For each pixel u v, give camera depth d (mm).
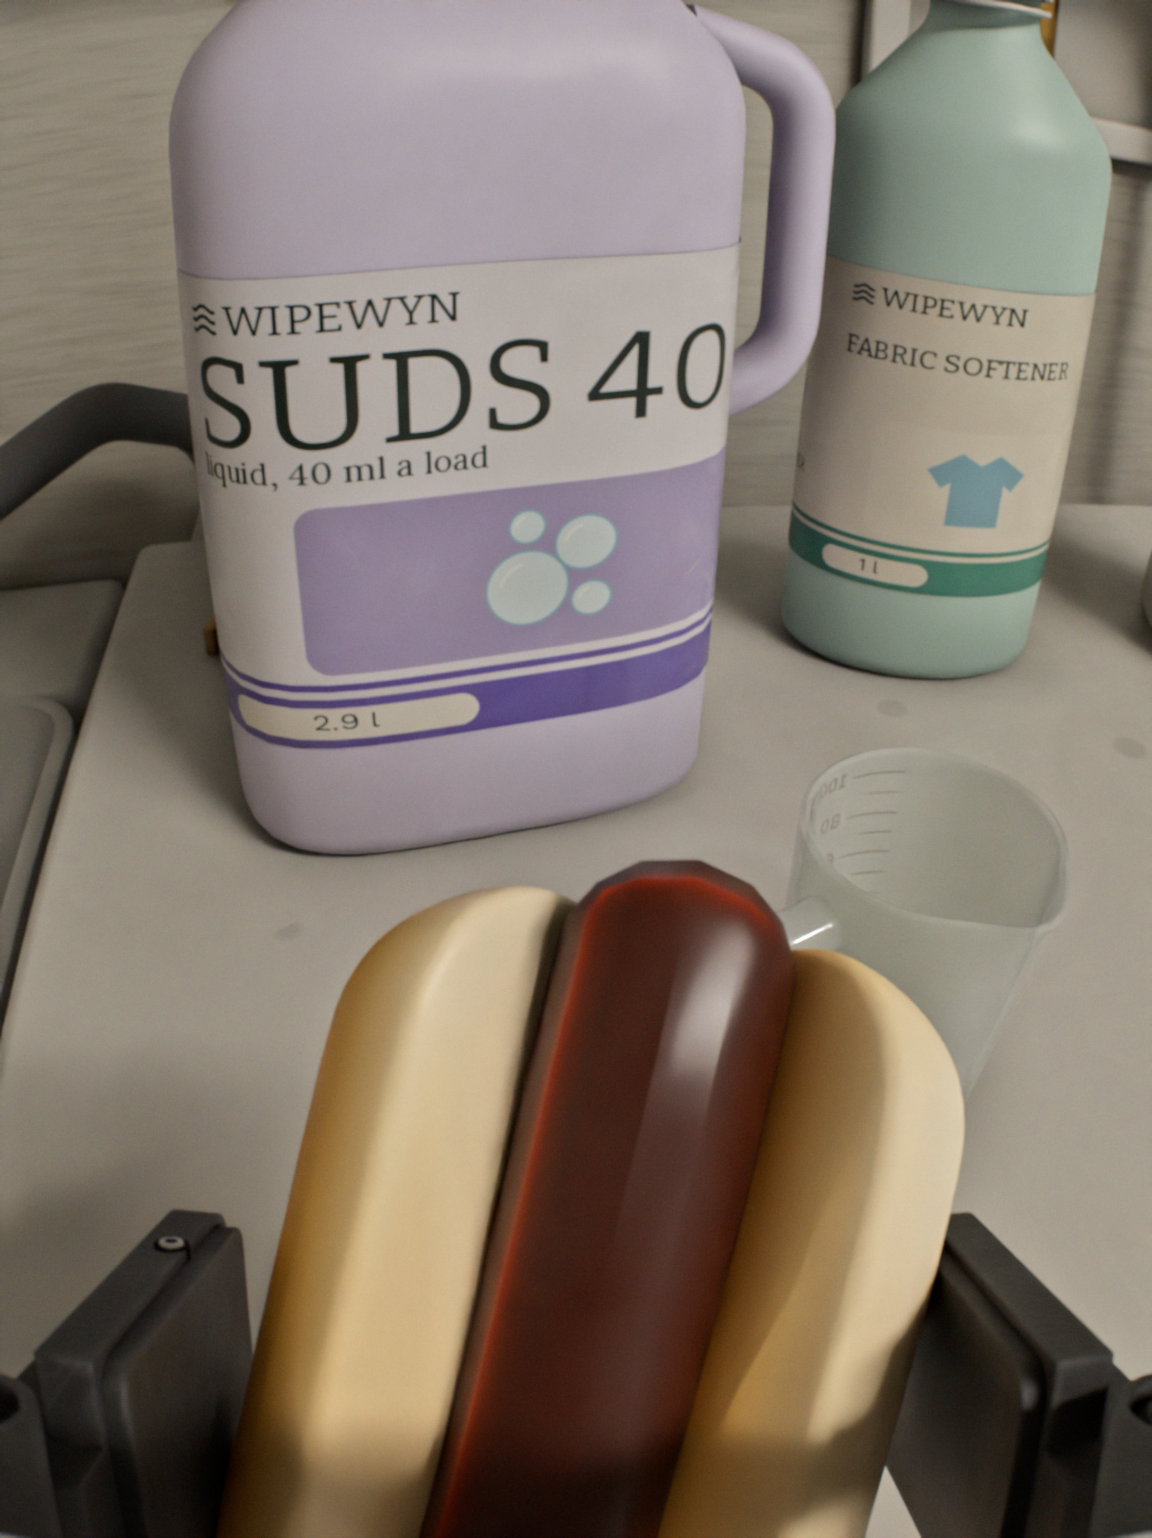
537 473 259
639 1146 96
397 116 206
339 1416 90
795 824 327
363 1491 90
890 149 299
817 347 350
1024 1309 88
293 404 235
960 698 384
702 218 241
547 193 224
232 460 244
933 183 299
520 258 231
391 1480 93
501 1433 92
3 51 415
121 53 430
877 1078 96
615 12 214
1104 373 608
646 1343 93
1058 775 350
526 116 214
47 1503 58
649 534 279
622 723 307
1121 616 439
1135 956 285
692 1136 97
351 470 246
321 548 255
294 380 232
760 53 260
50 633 522
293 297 222
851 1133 96
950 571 365
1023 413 336
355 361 232
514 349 241
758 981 100
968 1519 85
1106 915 298
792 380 583
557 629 284
